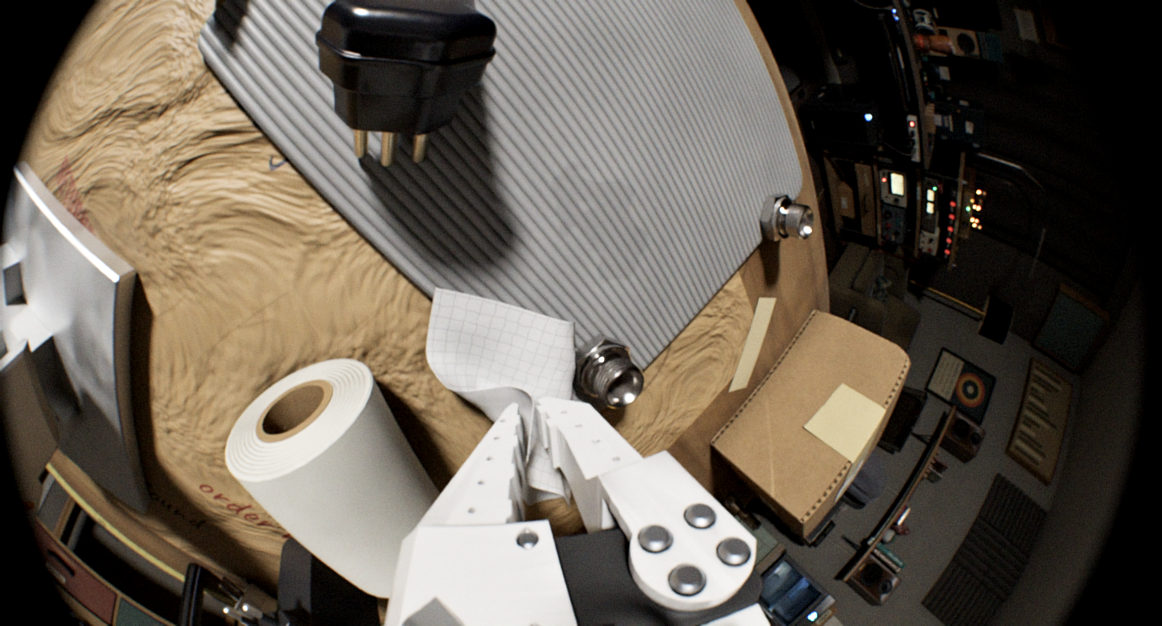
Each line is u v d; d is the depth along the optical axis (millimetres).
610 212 129
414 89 55
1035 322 680
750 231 170
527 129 103
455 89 62
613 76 106
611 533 58
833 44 1040
